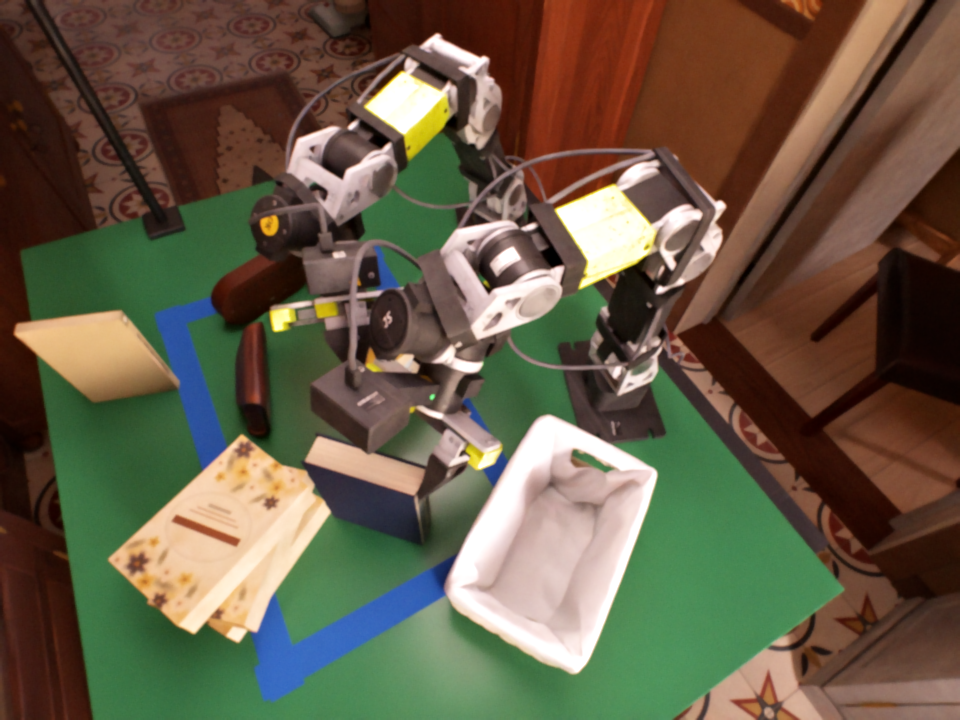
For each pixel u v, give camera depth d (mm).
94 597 660
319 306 617
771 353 2057
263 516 604
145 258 947
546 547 710
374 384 436
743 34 1377
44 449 1690
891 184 1896
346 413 411
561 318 931
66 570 1045
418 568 700
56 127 2140
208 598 569
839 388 1991
